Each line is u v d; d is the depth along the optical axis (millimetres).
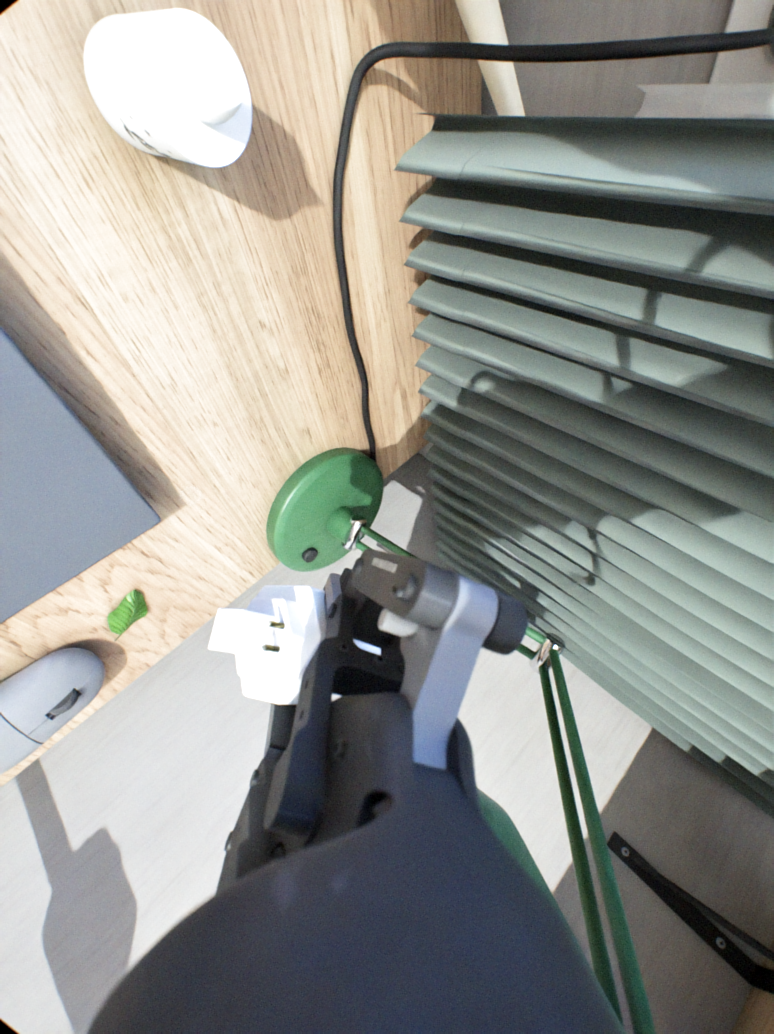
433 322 339
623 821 441
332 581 170
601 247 210
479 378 332
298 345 333
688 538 284
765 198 159
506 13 312
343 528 423
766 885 404
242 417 330
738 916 393
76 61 187
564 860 428
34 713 295
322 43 246
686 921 392
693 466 252
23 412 214
